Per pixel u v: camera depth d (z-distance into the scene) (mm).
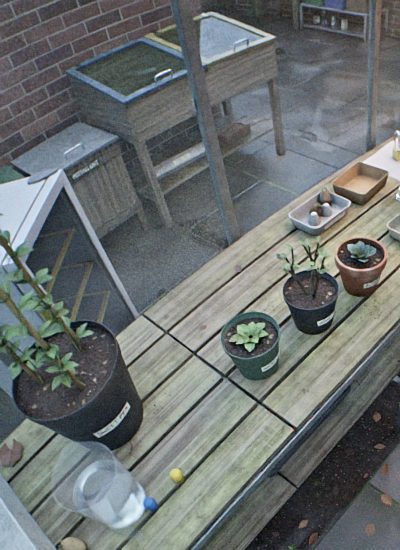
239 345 834
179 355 928
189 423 848
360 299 1008
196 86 759
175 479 763
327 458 1678
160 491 780
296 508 1583
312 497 1605
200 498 776
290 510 1577
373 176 1240
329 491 1617
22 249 527
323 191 1141
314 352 934
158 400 873
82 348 722
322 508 1582
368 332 962
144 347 938
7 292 492
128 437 816
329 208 1139
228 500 776
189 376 902
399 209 1179
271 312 987
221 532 1180
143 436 833
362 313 988
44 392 675
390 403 1798
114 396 708
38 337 556
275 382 897
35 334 549
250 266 1060
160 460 809
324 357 928
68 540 688
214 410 863
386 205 1187
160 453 816
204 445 826
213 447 829
